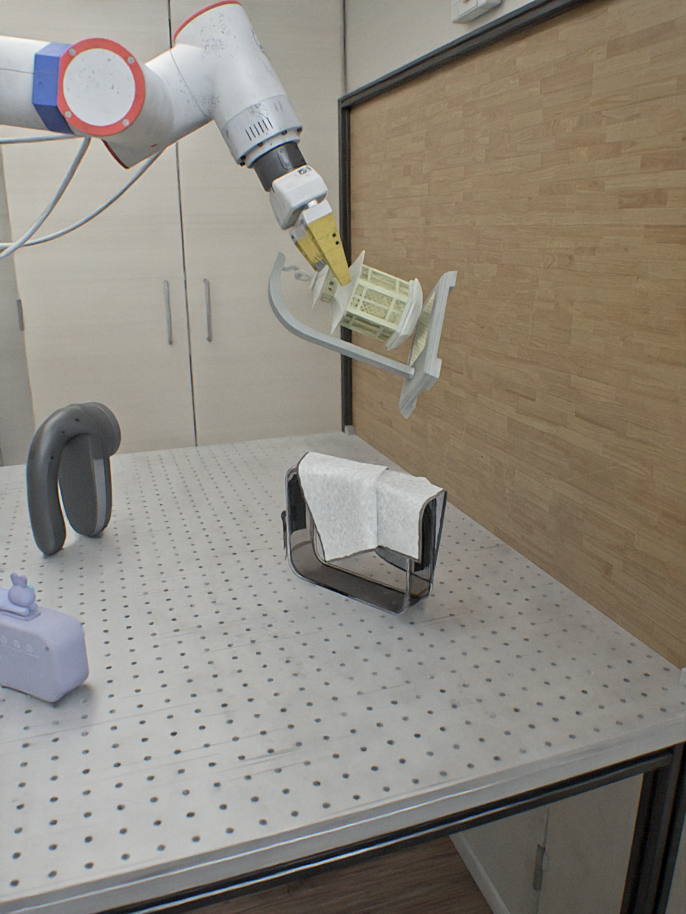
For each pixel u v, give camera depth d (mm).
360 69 1612
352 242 1471
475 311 1036
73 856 507
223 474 1330
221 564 973
